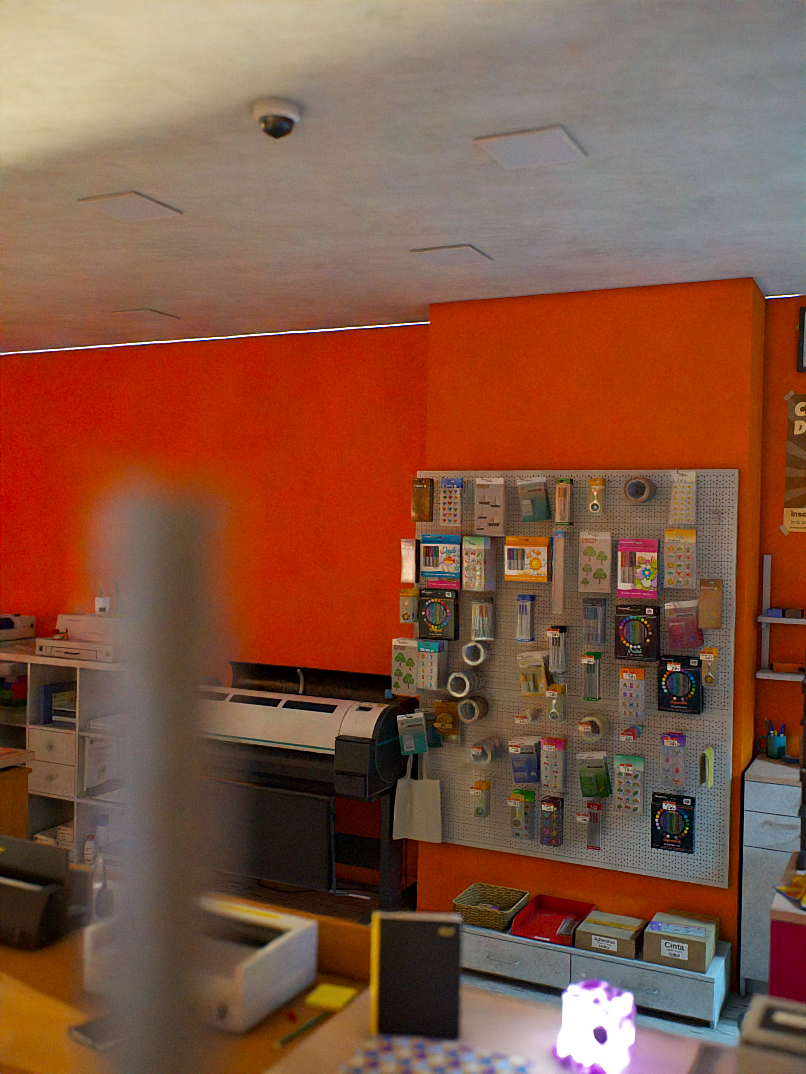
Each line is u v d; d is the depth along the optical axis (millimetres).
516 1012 1951
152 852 310
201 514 315
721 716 4246
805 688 3037
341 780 4495
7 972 2145
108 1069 295
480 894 4620
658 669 4240
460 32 2207
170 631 315
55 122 2755
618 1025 1739
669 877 4335
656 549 4233
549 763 4380
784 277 4227
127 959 301
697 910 4314
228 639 5830
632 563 4287
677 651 4325
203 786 315
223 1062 1804
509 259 4041
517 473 4635
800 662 4494
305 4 2104
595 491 4317
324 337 5569
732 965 4252
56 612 6388
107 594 291
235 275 4397
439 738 4784
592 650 4482
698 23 2146
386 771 4590
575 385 4551
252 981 1916
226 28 2213
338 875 5502
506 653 4653
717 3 2064
